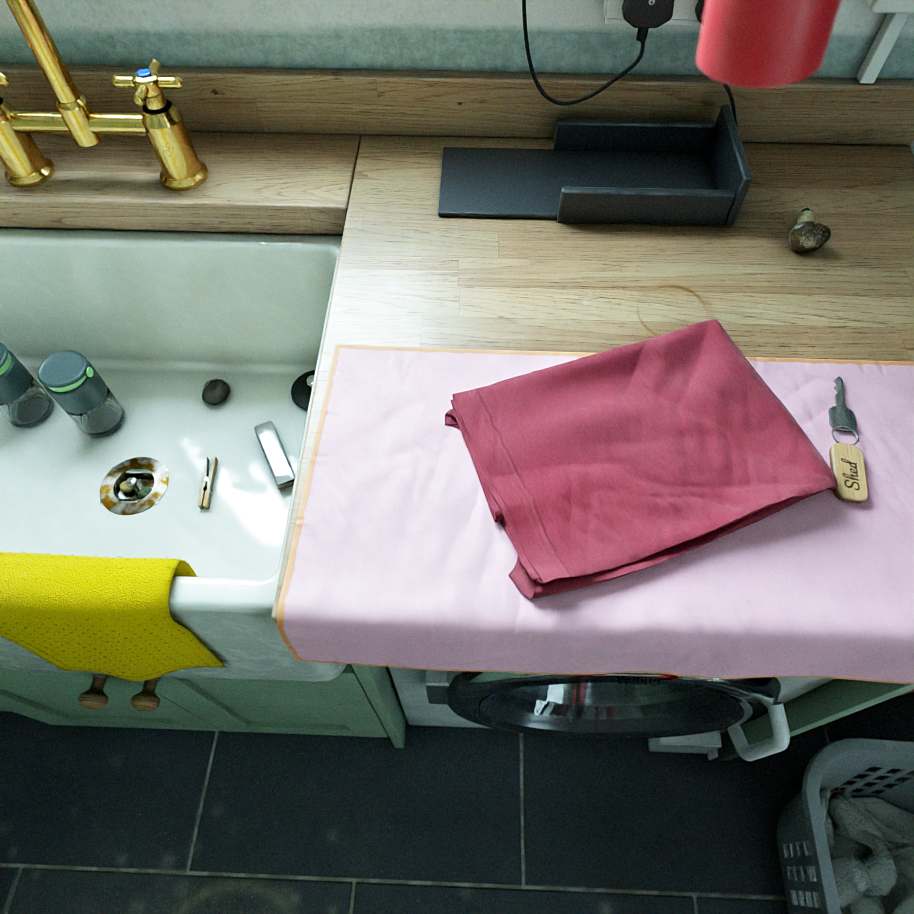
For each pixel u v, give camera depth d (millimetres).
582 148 774
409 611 488
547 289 666
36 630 564
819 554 514
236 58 749
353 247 699
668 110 763
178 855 1192
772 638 481
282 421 896
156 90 669
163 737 1296
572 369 588
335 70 750
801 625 482
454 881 1171
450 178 750
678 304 655
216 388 898
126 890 1164
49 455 869
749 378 576
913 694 1336
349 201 740
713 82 736
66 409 826
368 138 800
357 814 1226
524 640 488
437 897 1158
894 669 512
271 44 735
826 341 629
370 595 495
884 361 615
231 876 1177
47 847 1199
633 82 738
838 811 1179
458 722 1248
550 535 513
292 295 824
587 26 708
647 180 747
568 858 1188
